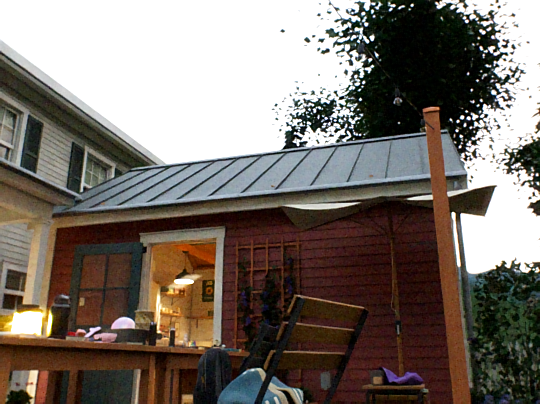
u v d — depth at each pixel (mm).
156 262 8790
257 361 2651
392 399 3350
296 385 5129
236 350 3891
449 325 2960
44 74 8731
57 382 2909
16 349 1903
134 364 2637
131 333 2706
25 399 5136
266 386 1463
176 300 9357
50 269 6375
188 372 4402
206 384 2465
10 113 8622
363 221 5428
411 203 4931
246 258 5684
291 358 1546
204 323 9729
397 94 2641
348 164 6433
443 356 4819
